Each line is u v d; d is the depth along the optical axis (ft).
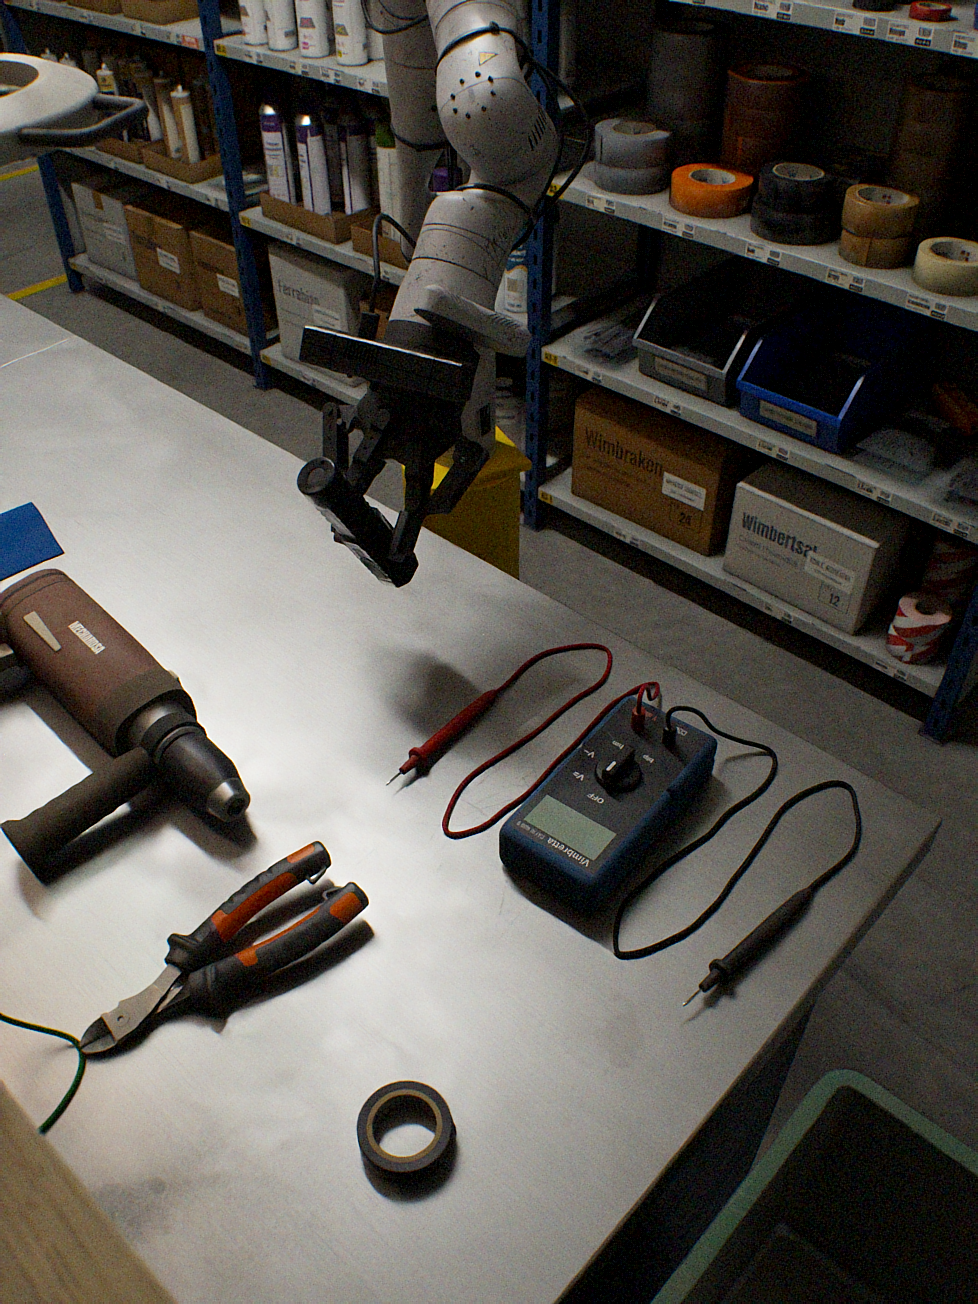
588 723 2.788
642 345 6.783
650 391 6.848
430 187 4.187
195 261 9.897
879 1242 2.263
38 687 2.903
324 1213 1.898
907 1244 2.191
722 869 2.446
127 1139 1.996
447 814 2.557
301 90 9.493
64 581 2.909
